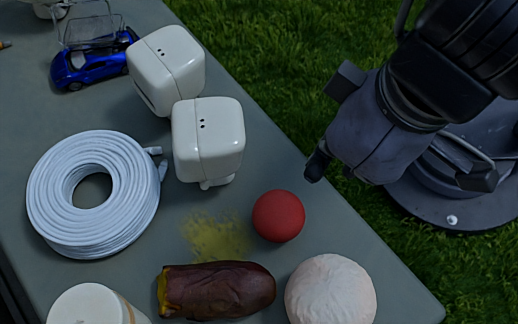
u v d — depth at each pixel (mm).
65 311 508
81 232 637
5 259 1441
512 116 1389
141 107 782
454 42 263
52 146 760
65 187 683
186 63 655
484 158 361
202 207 702
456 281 1354
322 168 421
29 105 796
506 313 1311
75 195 722
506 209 1387
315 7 1758
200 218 695
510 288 1310
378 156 358
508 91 266
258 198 658
